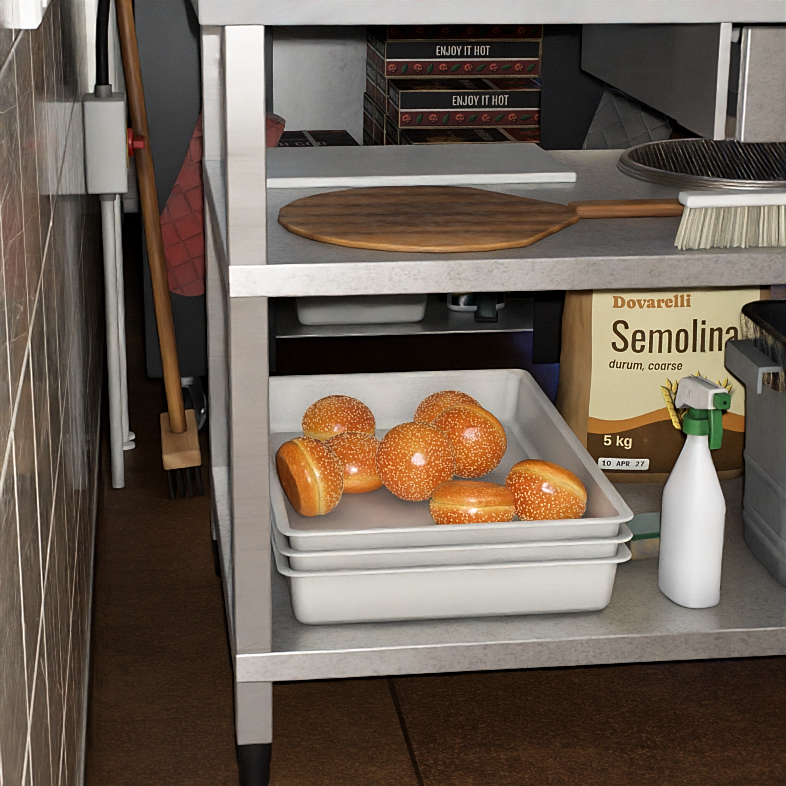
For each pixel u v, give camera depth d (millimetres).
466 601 2055
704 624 2064
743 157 2405
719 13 1818
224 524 2345
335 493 2199
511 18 1791
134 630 2440
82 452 2241
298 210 2077
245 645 1976
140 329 3894
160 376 3100
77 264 2285
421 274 1880
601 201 2101
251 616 1967
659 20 1812
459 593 2050
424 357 3708
